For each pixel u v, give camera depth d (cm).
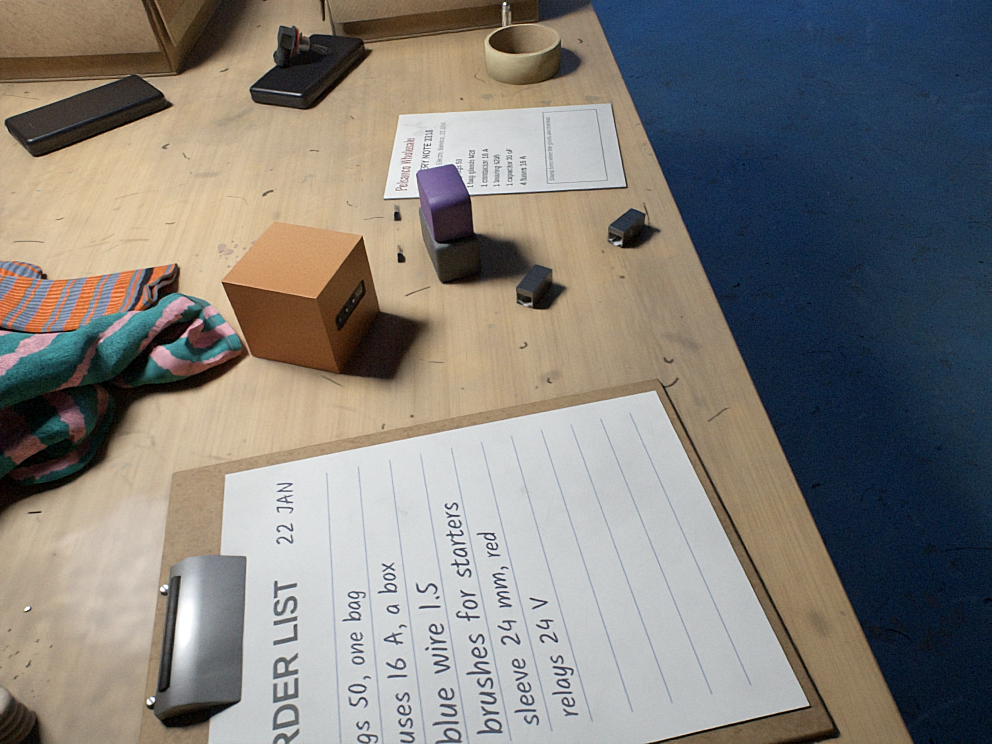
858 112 235.8
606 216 63.6
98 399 50.7
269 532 43.4
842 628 38.2
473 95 79.8
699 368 50.9
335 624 39.3
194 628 38.6
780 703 35.4
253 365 53.7
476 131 74.2
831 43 269.1
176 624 38.8
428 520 43.3
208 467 47.1
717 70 261.0
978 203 200.3
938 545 133.5
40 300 58.4
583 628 38.3
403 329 55.4
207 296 59.3
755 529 42.3
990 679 117.8
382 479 45.5
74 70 86.6
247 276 49.6
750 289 182.7
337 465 46.4
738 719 35.0
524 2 89.7
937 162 214.4
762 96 246.7
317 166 71.8
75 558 43.6
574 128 73.5
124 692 38.1
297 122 78.0
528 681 36.7
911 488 141.8
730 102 245.4
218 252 63.3
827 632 38.1
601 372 51.2
